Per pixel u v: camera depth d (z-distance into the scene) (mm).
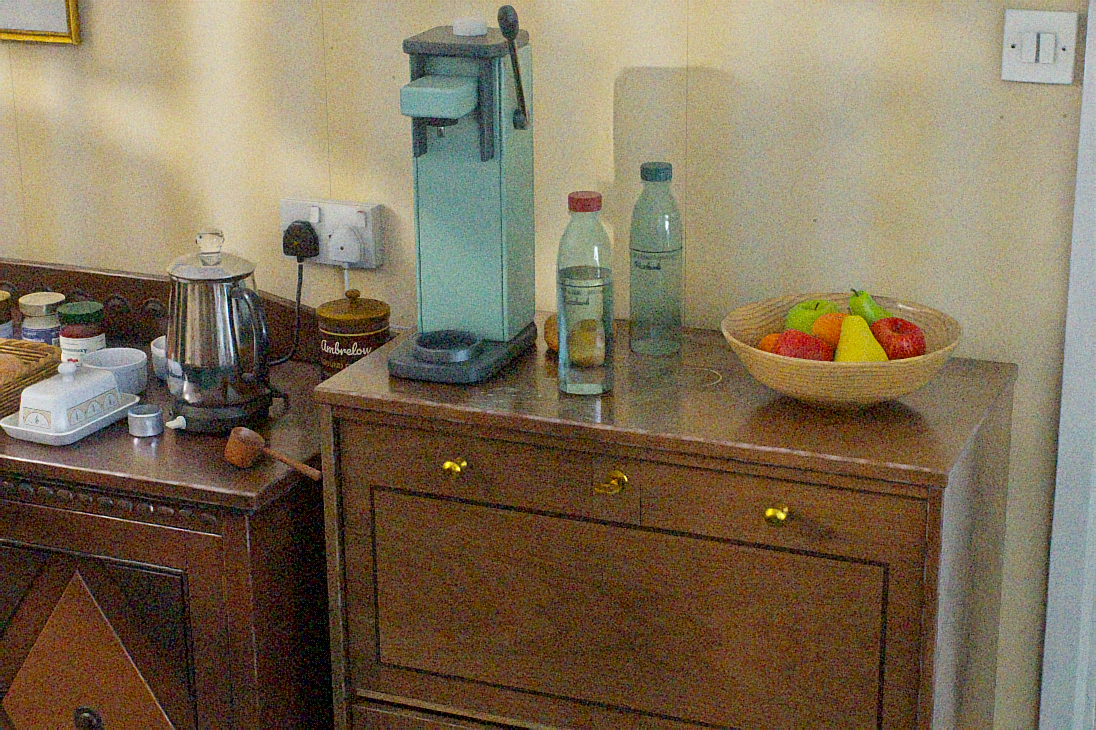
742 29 2613
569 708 2524
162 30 2950
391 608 2584
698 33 2637
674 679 2452
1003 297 2581
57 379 2698
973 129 2535
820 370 2310
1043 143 2506
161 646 2639
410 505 2527
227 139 2961
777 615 2373
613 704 2496
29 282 3114
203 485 2506
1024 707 2732
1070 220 2521
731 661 2414
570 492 2435
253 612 2558
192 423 2666
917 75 2542
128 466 2569
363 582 2590
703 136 2675
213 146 2973
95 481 2565
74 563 2661
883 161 2591
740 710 2429
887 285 2636
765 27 2600
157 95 2985
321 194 2926
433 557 2536
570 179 2767
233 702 2610
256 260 3001
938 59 2527
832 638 2354
